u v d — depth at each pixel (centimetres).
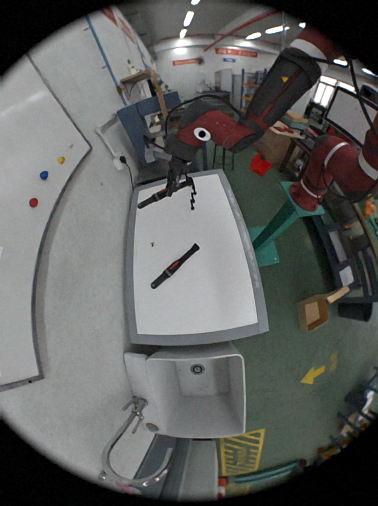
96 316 33.3
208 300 45.1
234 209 56.5
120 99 49.7
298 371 69.6
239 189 159.2
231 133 22.3
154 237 57.8
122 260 57.6
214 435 17.8
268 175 162.7
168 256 53.5
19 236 12.4
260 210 143.6
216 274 48.0
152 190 69.2
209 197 60.9
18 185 10.7
